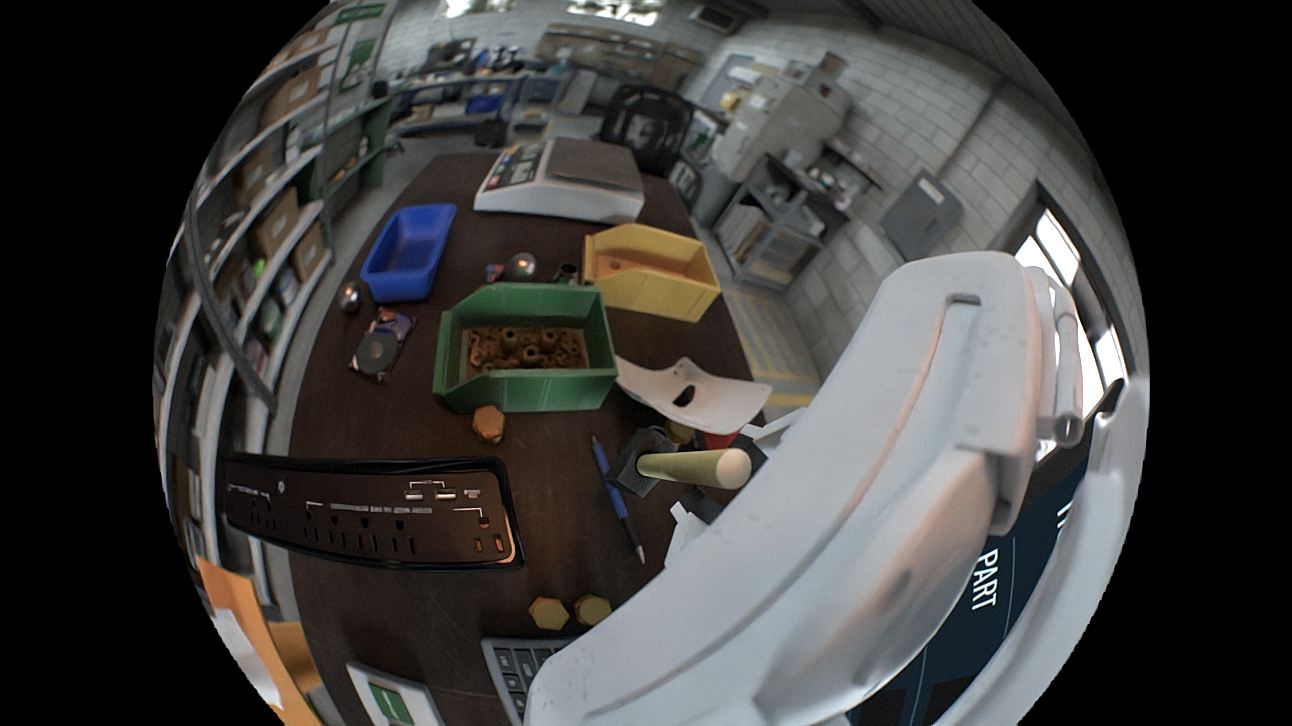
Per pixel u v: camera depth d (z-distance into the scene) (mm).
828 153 1876
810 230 2045
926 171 1017
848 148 1544
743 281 2391
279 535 64
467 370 331
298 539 77
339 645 90
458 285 383
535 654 199
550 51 2895
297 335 834
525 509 292
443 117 2111
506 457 310
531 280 420
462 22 1430
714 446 397
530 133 2704
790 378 2027
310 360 229
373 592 166
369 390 267
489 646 190
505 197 448
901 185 1330
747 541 68
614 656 63
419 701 99
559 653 78
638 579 296
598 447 346
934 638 74
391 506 135
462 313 331
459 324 341
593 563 290
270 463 82
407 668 132
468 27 1631
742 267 2292
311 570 123
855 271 1862
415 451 268
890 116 1150
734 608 54
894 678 82
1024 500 54
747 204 2390
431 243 393
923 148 1018
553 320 391
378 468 142
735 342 531
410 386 296
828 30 1107
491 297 327
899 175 1316
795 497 67
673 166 1717
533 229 492
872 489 52
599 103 3861
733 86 2924
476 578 234
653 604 73
